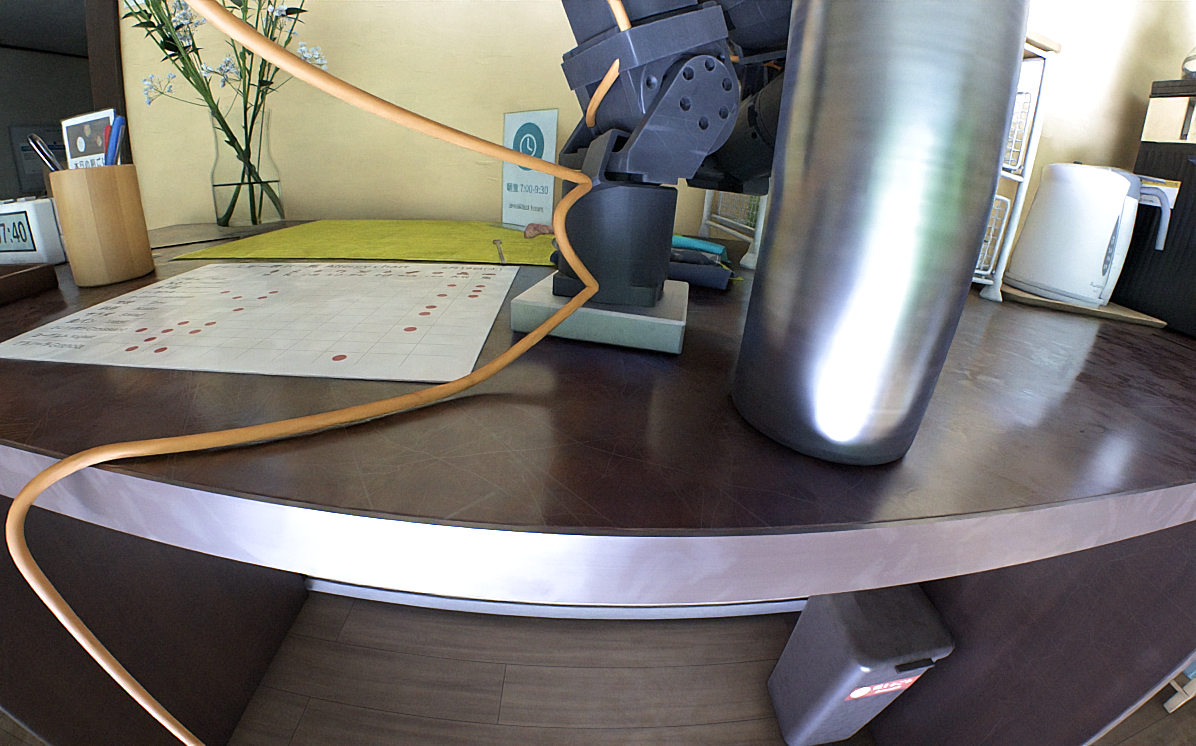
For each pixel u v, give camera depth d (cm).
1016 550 11.5
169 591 55.6
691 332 23.6
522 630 101.1
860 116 9.6
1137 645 32.1
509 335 21.1
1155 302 52.1
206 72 39.6
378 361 17.1
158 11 34.3
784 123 12.1
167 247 40.1
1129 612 34.2
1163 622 29.9
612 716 82.3
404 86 57.2
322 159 60.6
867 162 9.8
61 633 35.3
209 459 10.3
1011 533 11.1
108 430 10.5
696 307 28.3
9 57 198.8
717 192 65.5
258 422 12.3
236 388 14.0
